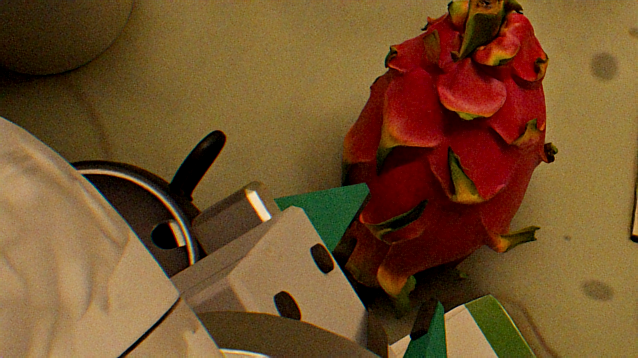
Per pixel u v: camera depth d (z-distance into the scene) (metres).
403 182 0.532
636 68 0.643
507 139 0.531
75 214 0.145
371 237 0.554
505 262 0.597
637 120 0.634
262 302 0.234
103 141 0.572
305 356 0.199
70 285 0.137
